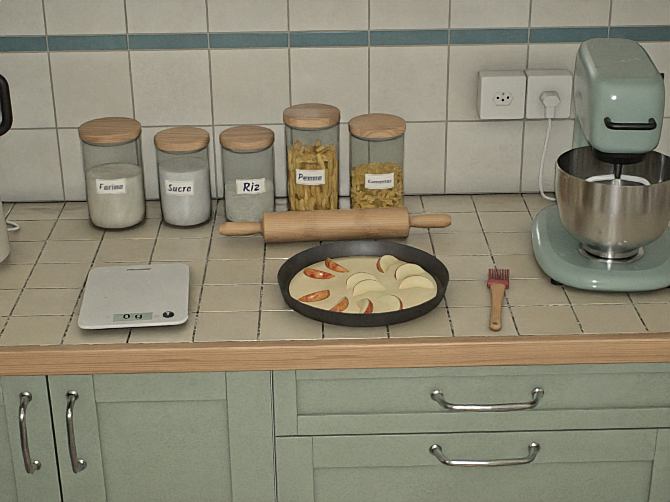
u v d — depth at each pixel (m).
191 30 2.231
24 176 2.341
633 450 1.949
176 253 2.132
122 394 1.884
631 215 1.902
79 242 2.182
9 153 2.321
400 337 1.838
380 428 1.921
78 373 1.824
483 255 2.113
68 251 2.146
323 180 2.203
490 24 2.240
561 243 2.065
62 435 1.912
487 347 1.821
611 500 1.998
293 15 2.224
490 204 2.329
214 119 2.303
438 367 1.877
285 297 1.932
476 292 1.977
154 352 1.812
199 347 1.814
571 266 1.982
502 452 1.945
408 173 2.357
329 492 1.978
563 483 1.981
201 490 1.971
